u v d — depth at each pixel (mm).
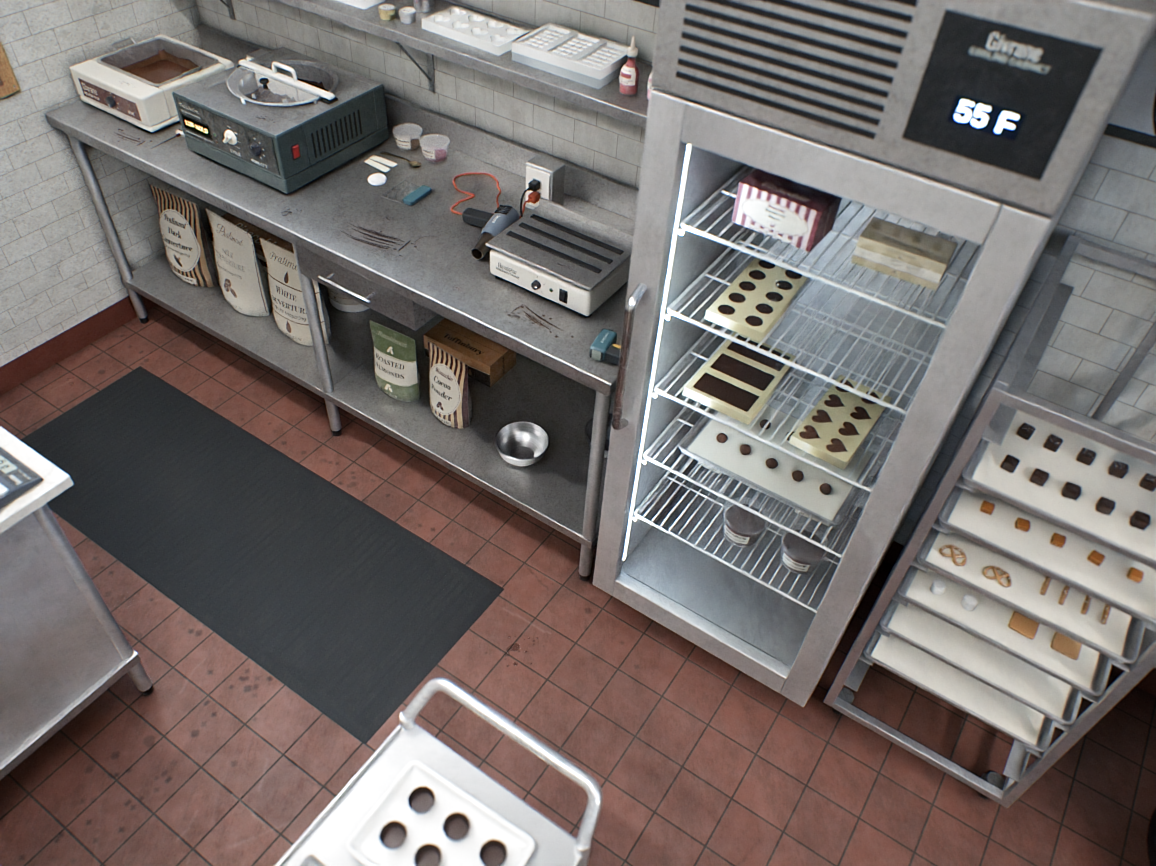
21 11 2792
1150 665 1741
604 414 2286
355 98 2726
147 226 3517
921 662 2237
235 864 2189
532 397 3101
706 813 2326
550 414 3044
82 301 3422
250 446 3172
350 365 3178
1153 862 2113
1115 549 1644
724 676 2611
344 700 2502
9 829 2225
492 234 2577
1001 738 2510
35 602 2013
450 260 2484
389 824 1431
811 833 2301
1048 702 2022
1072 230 1995
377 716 2472
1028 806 2376
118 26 3070
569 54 2285
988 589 1906
